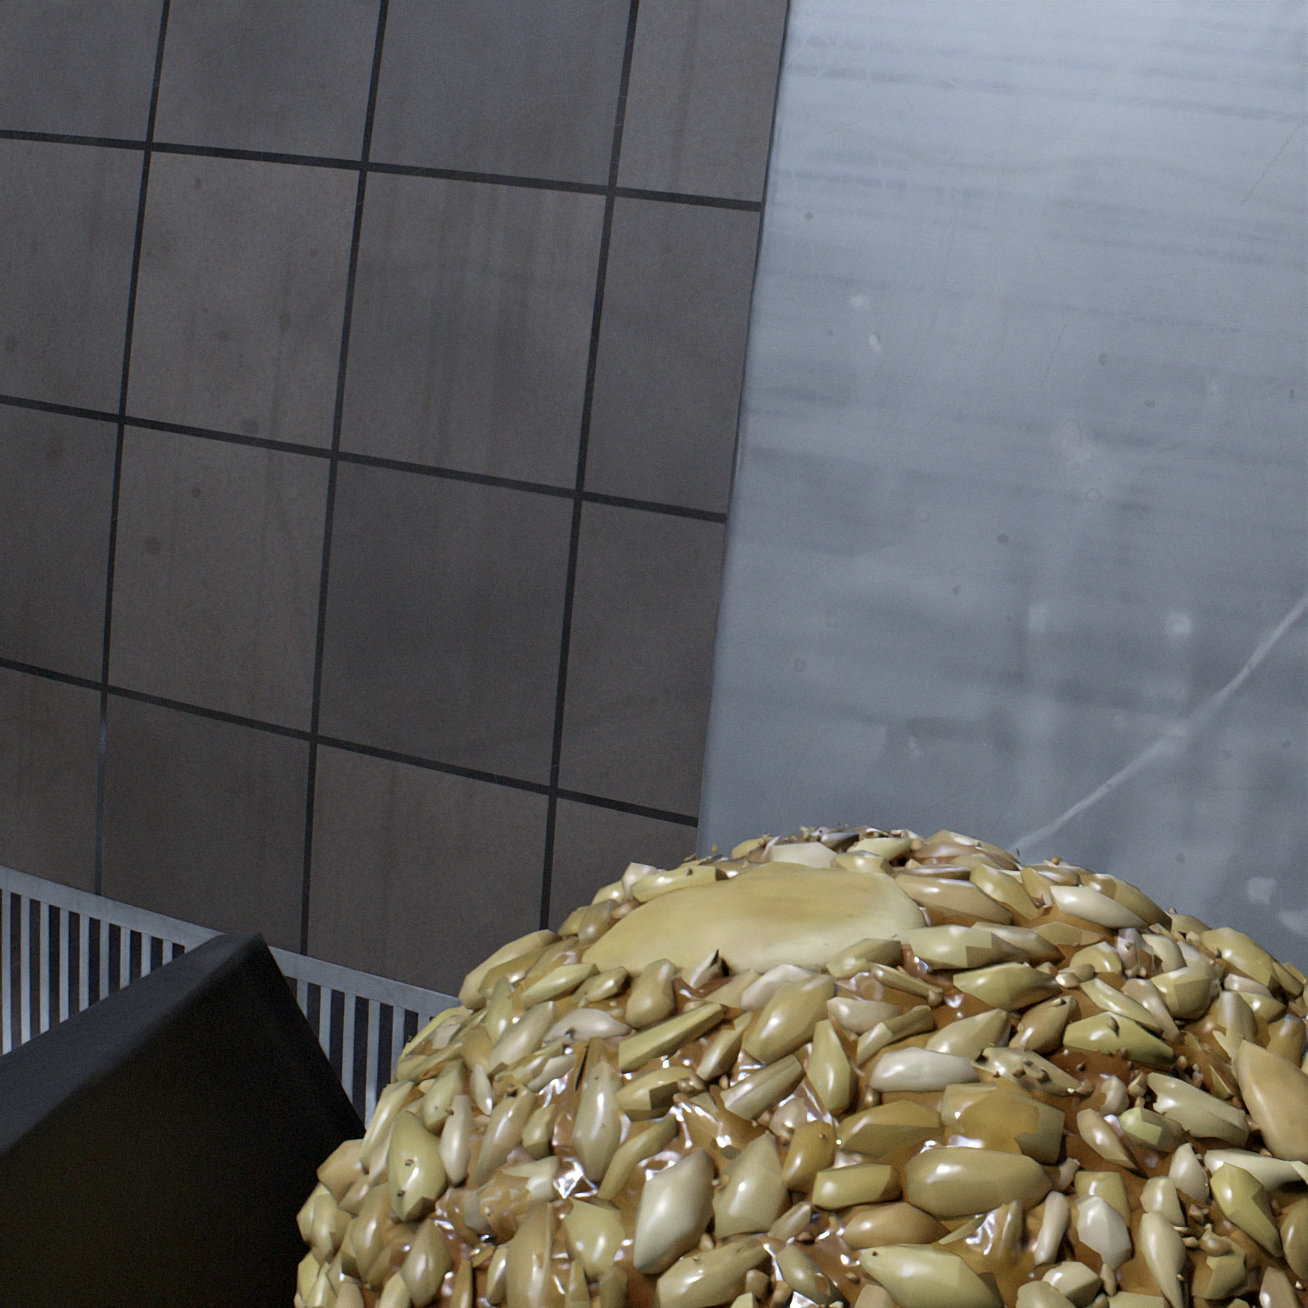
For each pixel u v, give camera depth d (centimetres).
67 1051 5.9
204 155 124.1
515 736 121.2
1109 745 29.3
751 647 30.4
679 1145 5.0
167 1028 6.1
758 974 5.4
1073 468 29.3
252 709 125.2
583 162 118.5
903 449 29.8
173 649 126.3
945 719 29.8
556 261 119.1
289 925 125.4
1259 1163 5.3
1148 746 29.2
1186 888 29.2
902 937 5.5
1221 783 29.0
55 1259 5.4
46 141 126.9
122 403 126.3
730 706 30.5
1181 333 28.8
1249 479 28.7
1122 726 29.3
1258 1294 5.1
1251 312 28.6
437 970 123.2
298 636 124.1
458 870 122.5
